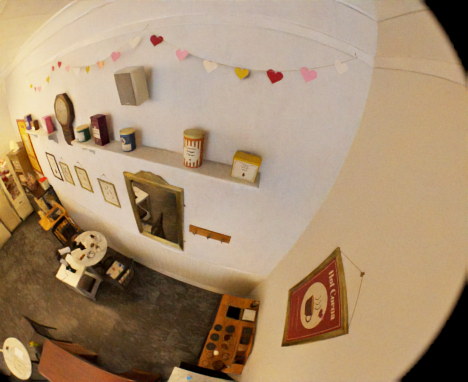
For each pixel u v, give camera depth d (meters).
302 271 0.975
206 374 0.949
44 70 1.107
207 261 1.892
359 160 0.660
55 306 1.590
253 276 1.815
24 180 2.477
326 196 0.985
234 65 0.767
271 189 1.107
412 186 0.277
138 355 1.401
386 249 0.340
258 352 0.900
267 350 0.802
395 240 0.308
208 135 1.043
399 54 0.238
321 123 0.773
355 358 0.180
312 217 1.115
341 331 0.339
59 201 2.749
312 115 0.771
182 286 2.478
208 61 0.748
